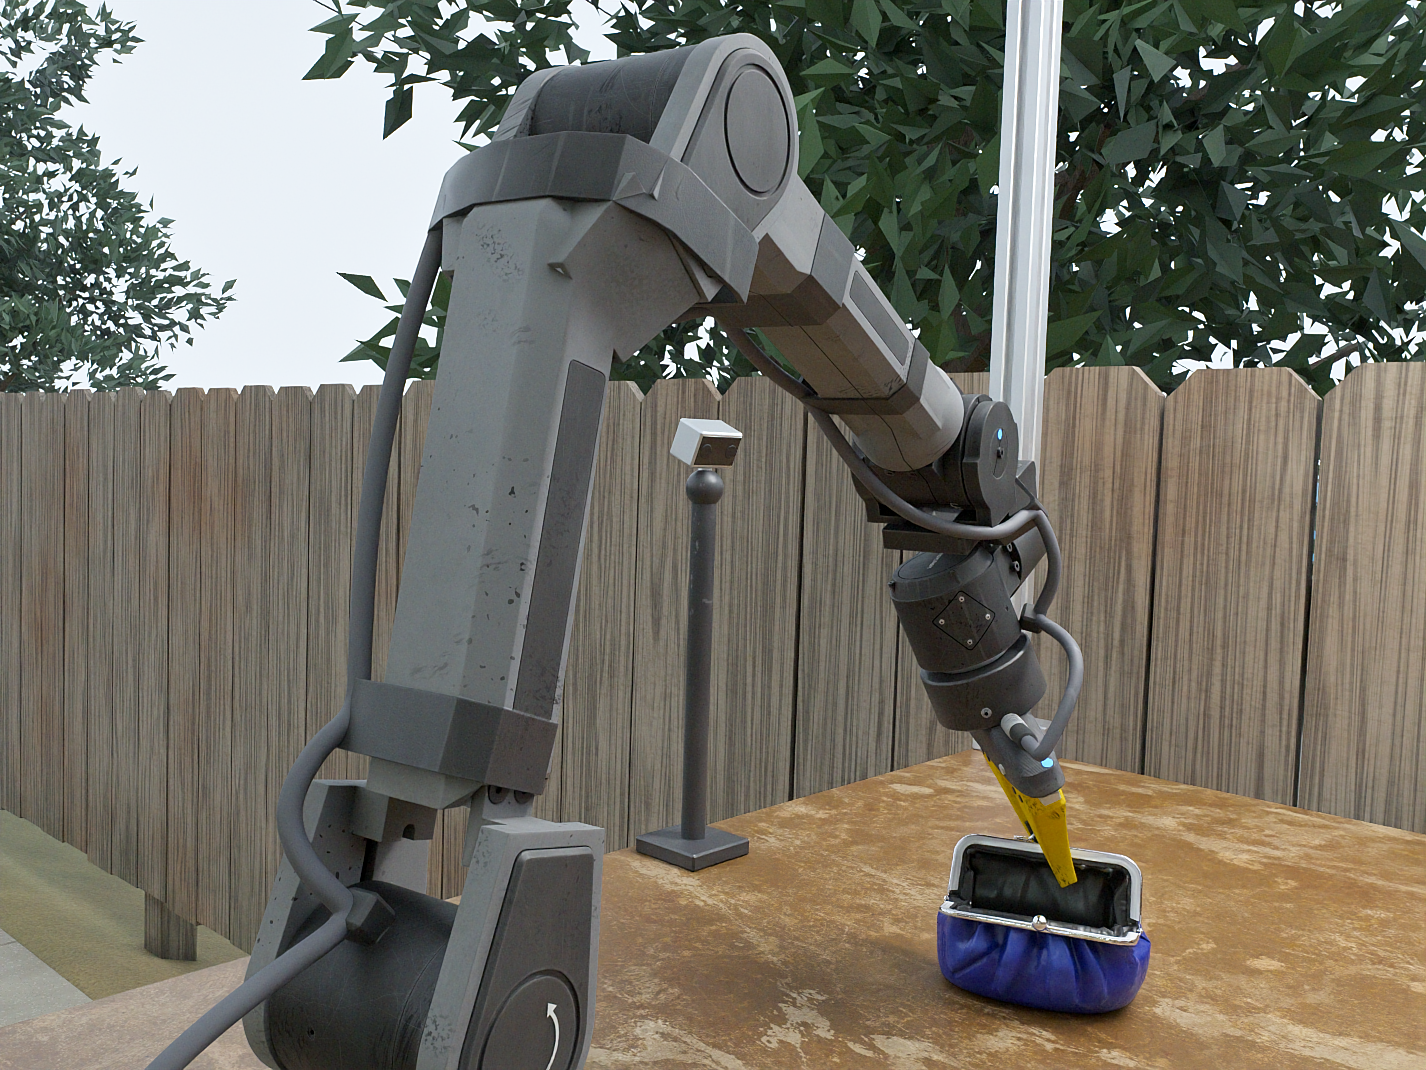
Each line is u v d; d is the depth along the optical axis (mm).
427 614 353
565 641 365
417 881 396
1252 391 1188
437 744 340
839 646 1521
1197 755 1231
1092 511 1298
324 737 358
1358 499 1127
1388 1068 615
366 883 373
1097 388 1291
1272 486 1178
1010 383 1235
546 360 354
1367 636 1124
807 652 1555
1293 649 1168
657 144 371
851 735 1512
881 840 952
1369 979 722
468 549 349
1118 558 1280
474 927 320
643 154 361
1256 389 1186
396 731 349
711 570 889
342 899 341
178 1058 303
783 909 801
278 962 325
